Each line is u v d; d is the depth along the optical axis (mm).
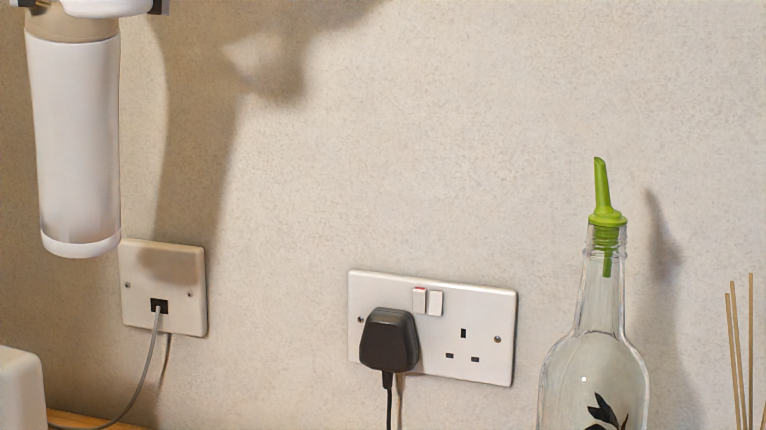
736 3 647
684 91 674
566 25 688
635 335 734
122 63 817
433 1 715
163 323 860
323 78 760
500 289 753
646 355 735
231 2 769
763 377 710
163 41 799
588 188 715
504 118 721
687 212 696
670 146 687
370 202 776
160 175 835
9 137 878
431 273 776
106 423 884
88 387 928
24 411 718
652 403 744
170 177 832
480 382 778
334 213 790
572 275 737
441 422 810
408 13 724
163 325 861
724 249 694
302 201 796
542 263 742
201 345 870
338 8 741
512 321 755
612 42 681
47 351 933
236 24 773
